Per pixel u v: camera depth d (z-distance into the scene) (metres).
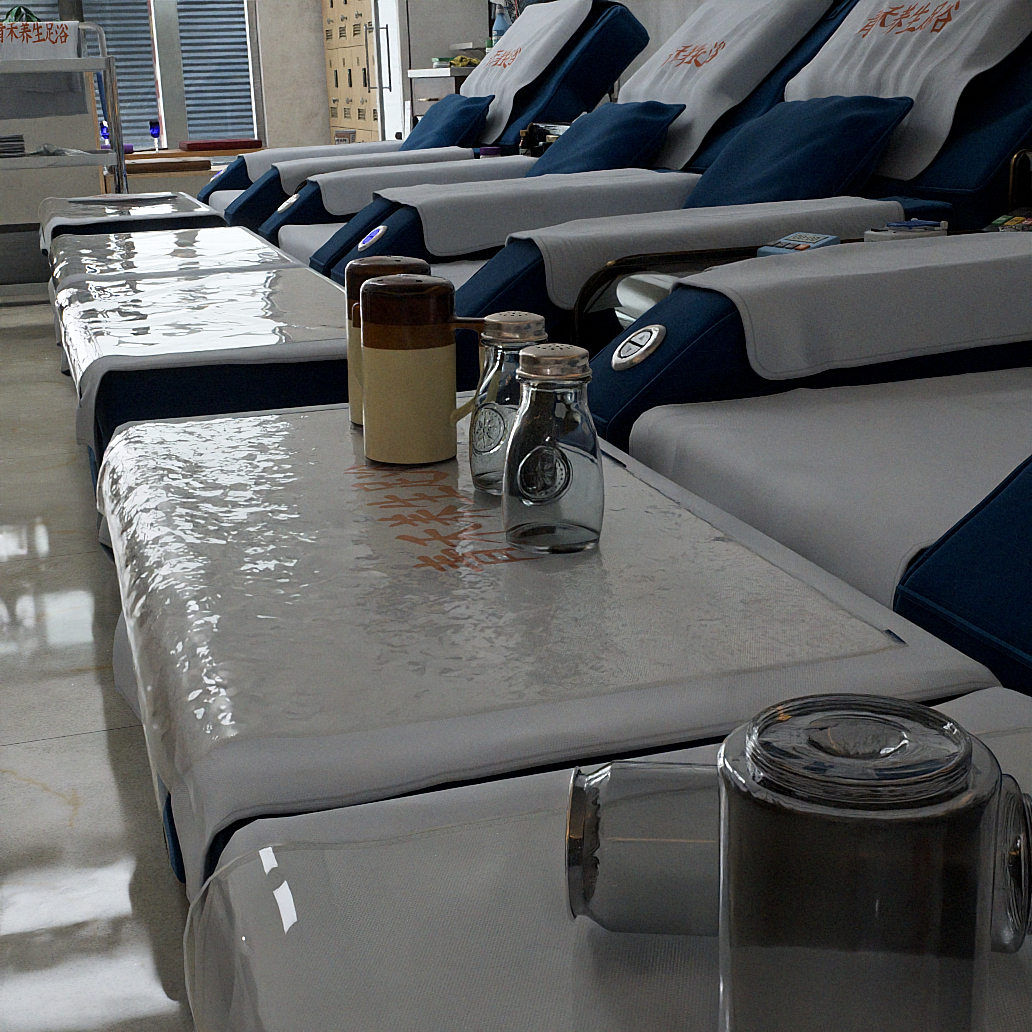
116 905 1.508
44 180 5.961
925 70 2.420
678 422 1.442
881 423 1.385
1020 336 1.615
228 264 2.915
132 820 1.681
